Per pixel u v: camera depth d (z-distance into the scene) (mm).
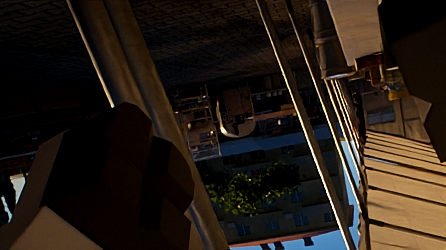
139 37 788
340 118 6553
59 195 66
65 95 7072
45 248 66
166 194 78
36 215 65
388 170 9061
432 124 58
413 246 4328
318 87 4576
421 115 59
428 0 51
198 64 7758
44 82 6535
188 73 8640
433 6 50
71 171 68
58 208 67
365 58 1725
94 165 66
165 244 73
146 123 77
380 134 18849
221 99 12900
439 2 50
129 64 787
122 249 73
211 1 4123
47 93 7015
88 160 67
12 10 3328
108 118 71
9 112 6956
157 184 77
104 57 688
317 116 18356
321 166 2723
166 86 10062
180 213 77
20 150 8872
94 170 65
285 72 2649
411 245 4353
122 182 67
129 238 72
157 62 6752
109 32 691
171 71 7947
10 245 63
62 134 76
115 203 67
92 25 682
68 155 71
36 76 5997
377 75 12949
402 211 5596
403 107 19820
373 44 1415
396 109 19878
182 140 813
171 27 4807
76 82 6986
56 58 5167
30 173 73
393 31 51
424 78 54
